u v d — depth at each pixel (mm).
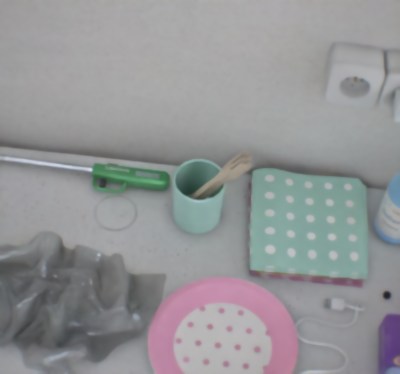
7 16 987
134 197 1147
